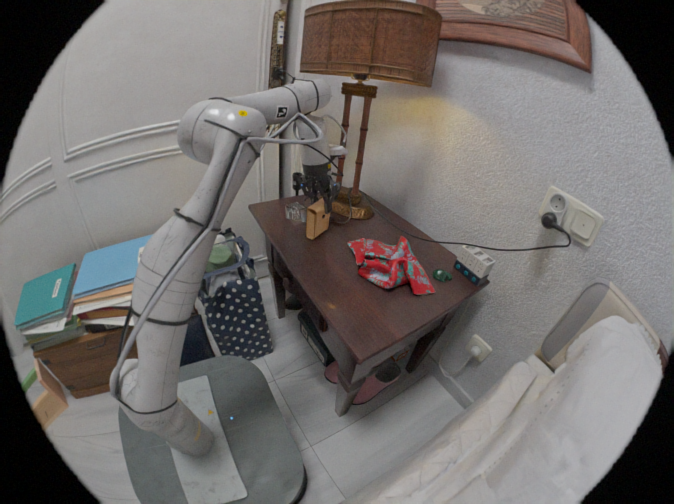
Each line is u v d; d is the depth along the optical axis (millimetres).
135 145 715
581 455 132
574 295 491
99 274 624
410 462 385
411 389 966
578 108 366
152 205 874
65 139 509
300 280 609
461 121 654
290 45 840
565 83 366
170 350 292
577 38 257
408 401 921
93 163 640
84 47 351
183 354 781
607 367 182
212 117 267
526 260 600
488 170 633
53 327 449
